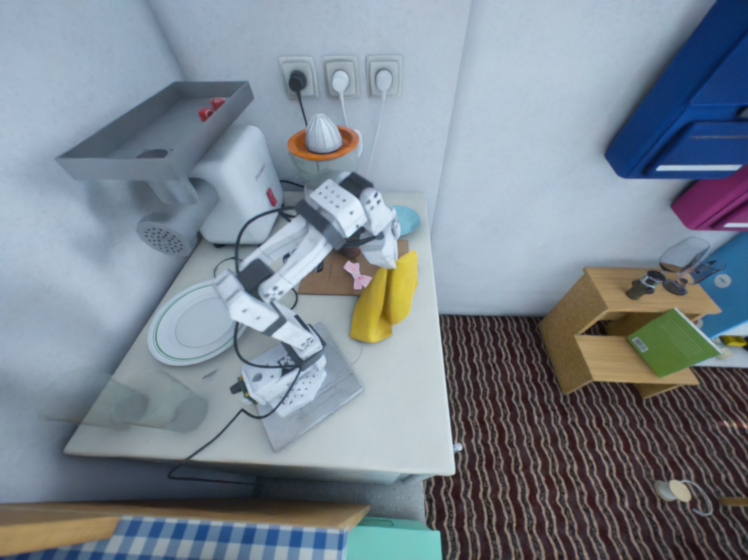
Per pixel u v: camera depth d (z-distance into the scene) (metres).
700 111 0.566
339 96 0.633
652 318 1.172
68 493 0.434
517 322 1.461
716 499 0.995
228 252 0.655
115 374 0.475
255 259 0.269
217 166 0.496
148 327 0.532
